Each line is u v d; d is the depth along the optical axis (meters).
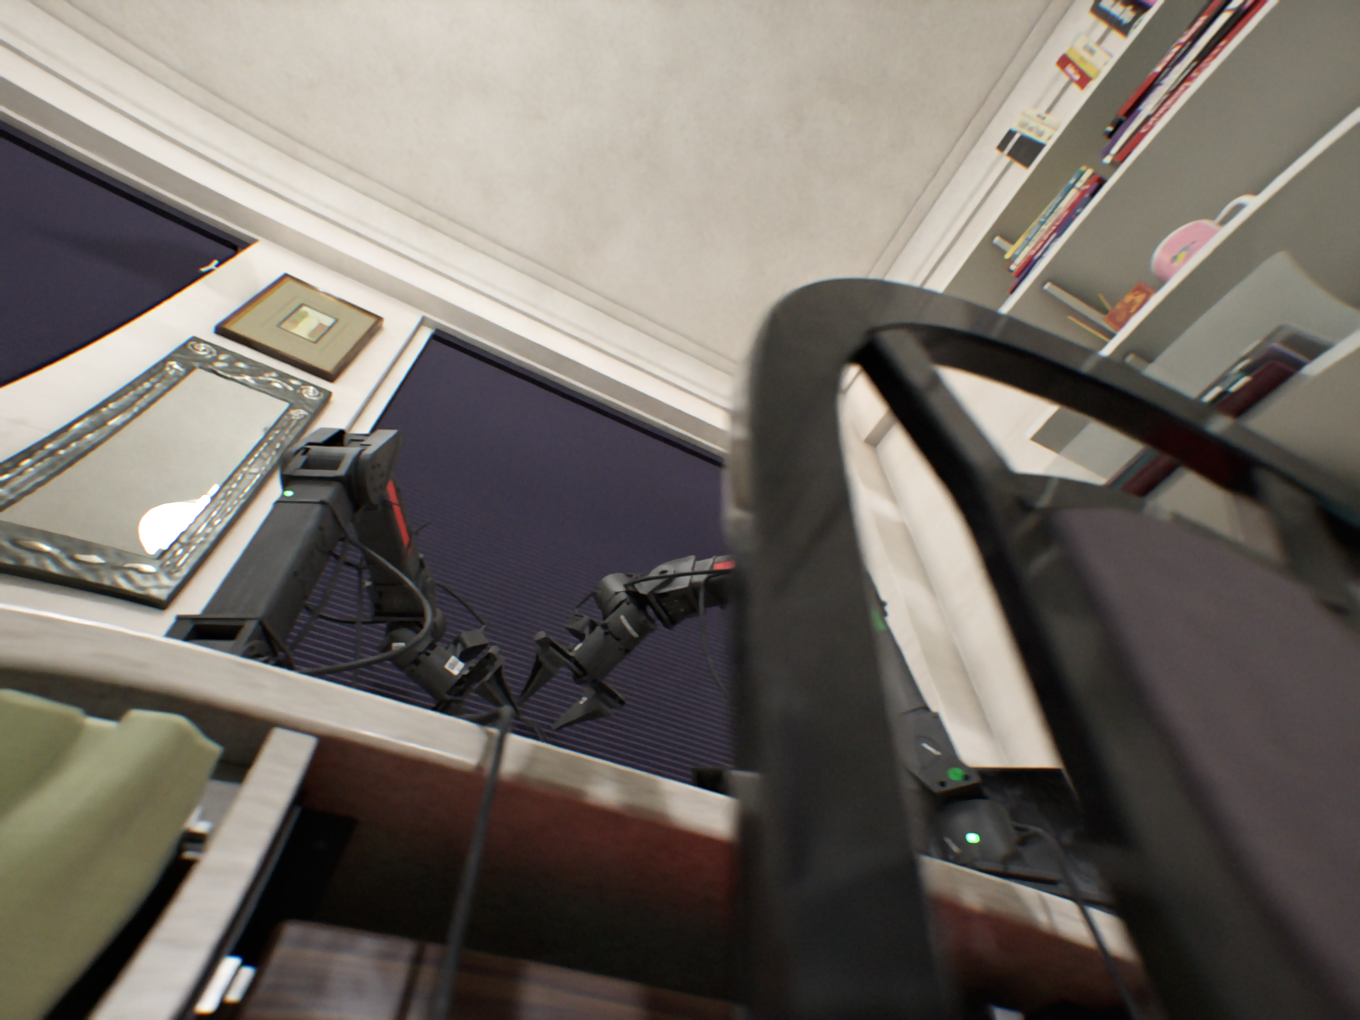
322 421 1.449
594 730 1.268
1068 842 0.956
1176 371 1.065
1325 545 0.349
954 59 1.811
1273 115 1.148
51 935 0.272
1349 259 0.985
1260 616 0.279
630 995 0.366
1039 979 0.538
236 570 0.627
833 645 0.191
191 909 0.292
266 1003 0.303
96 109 1.757
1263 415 0.820
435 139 1.901
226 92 1.855
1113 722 0.216
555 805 0.399
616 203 1.997
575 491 1.743
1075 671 0.224
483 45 1.782
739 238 2.055
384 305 1.865
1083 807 0.207
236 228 1.797
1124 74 1.322
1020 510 0.274
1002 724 1.274
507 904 0.467
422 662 0.974
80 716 0.312
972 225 1.903
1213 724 0.226
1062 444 1.137
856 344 0.311
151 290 1.546
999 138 1.877
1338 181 0.932
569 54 1.792
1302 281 0.996
